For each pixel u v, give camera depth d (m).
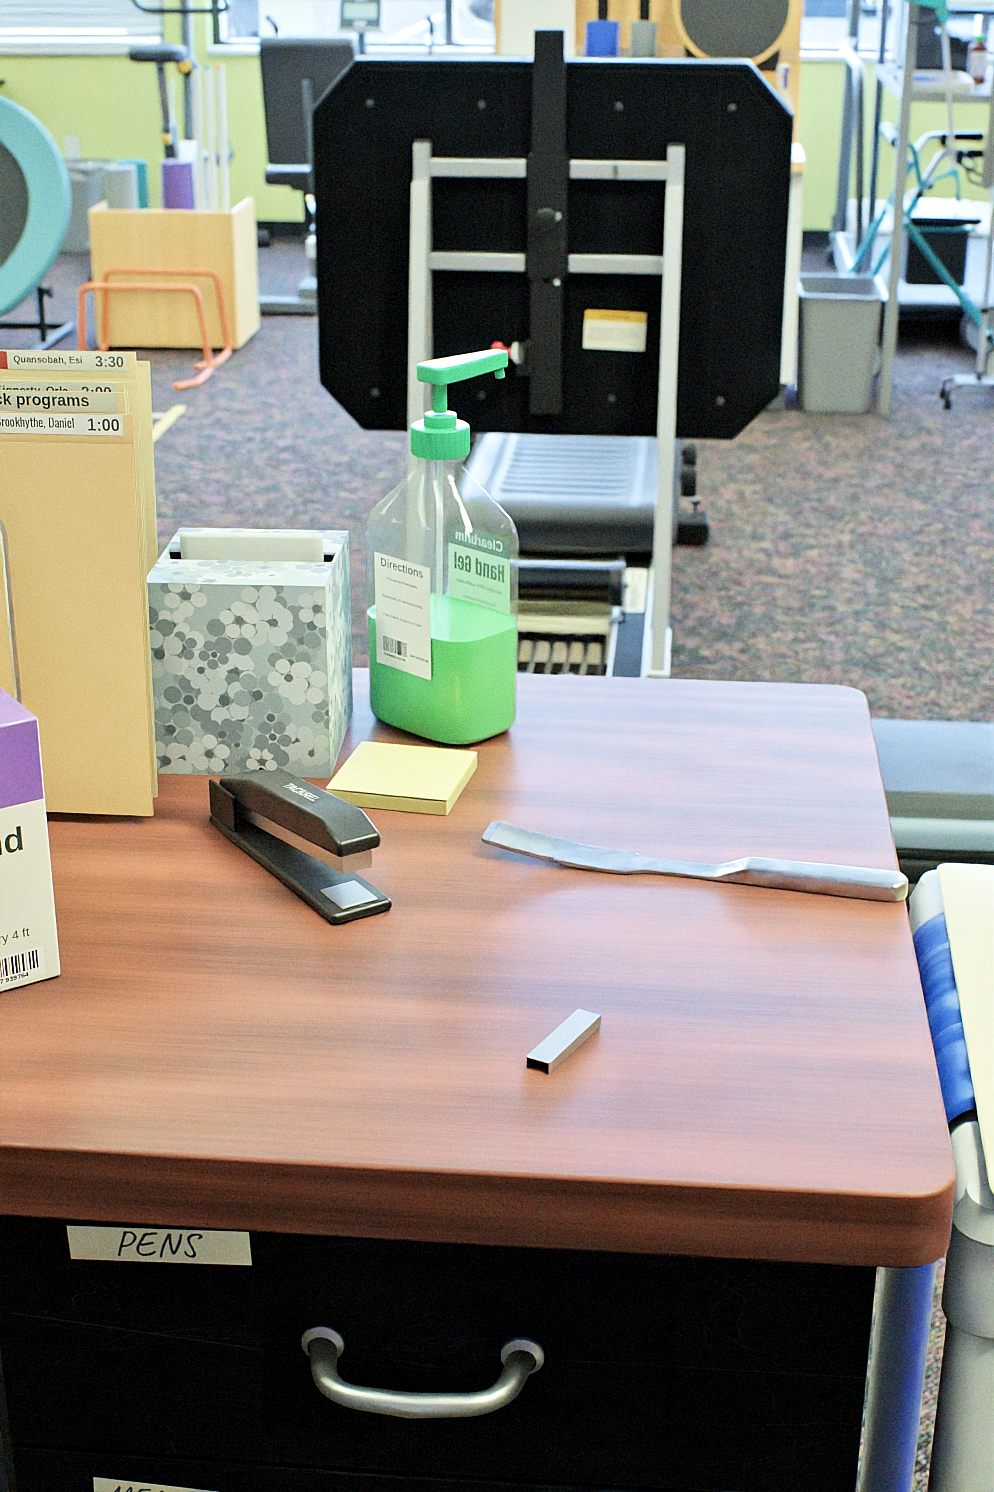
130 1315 1.003
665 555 3.410
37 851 1.048
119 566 1.196
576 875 1.191
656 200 3.370
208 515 5.609
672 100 3.308
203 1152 0.932
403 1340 0.993
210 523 5.540
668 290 3.330
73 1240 0.989
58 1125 0.952
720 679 4.479
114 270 7.382
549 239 3.370
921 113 9.311
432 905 1.156
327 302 3.484
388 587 1.351
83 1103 0.969
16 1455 1.044
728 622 4.819
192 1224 0.945
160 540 5.399
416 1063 1.003
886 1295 1.595
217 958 1.099
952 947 1.354
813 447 6.291
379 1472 1.028
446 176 3.386
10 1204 0.950
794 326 6.562
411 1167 0.923
